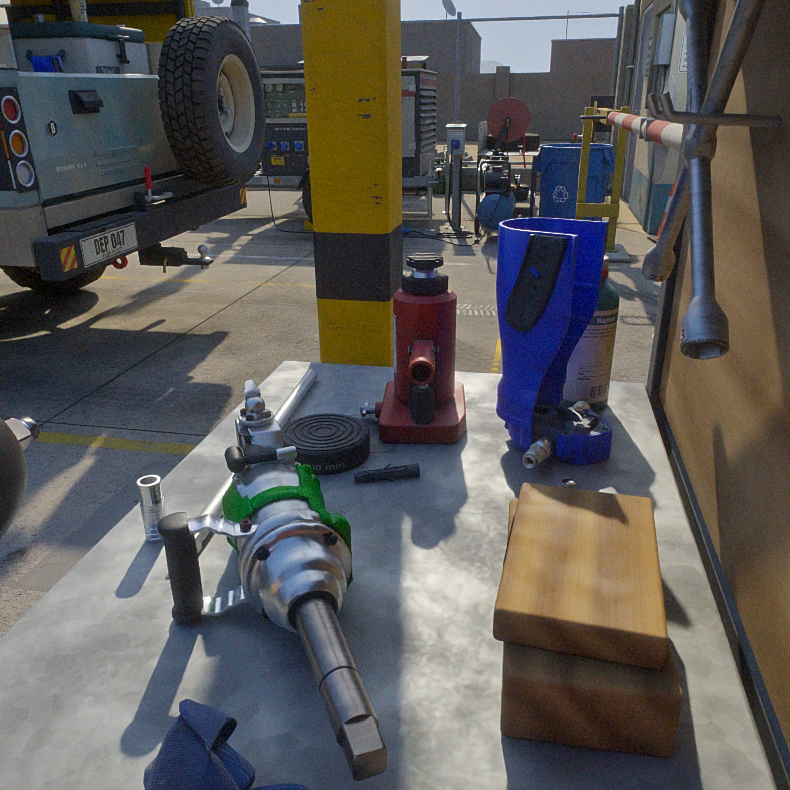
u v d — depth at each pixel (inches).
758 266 20.81
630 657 15.94
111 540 24.32
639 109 313.41
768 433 18.92
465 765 15.99
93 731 16.95
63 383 123.17
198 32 123.23
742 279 22.34
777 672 17.14
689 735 16.70
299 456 28.24
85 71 125.82
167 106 123.87
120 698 17.88
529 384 28.28
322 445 28.48
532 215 286.53
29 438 12.90
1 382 123.86
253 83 142.21
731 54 18.41
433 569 22.65
